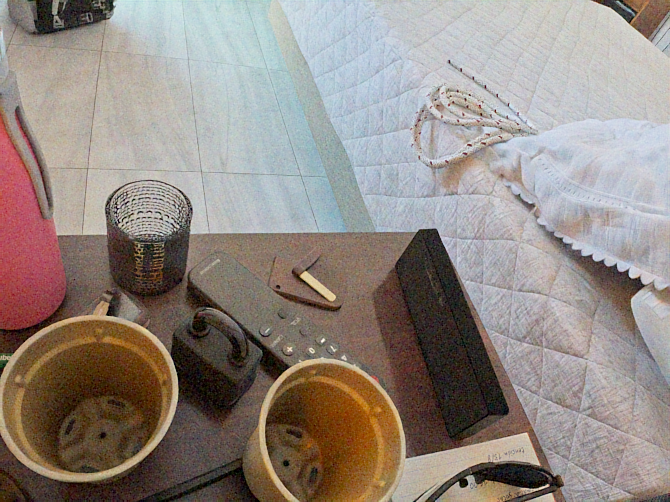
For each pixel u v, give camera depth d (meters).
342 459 0.309
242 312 0.367
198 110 1.445
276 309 0.379
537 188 0.661
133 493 0.276
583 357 0.545
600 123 0.725
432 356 0.402
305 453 0.323
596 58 1.463
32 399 0.244
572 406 0.556
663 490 0.458
